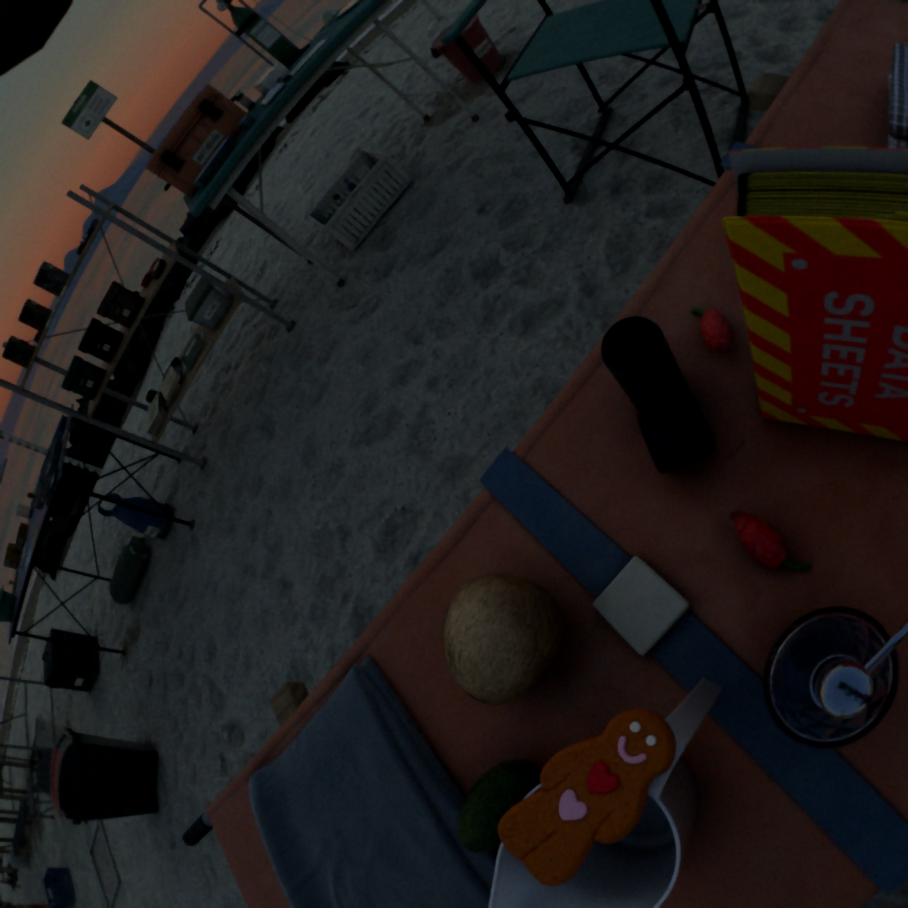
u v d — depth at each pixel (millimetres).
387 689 522
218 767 1487
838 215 165
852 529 307
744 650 332
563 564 459
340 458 1619
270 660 1496
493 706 449
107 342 1880
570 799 246
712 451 406
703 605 368
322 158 3042
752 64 1088
